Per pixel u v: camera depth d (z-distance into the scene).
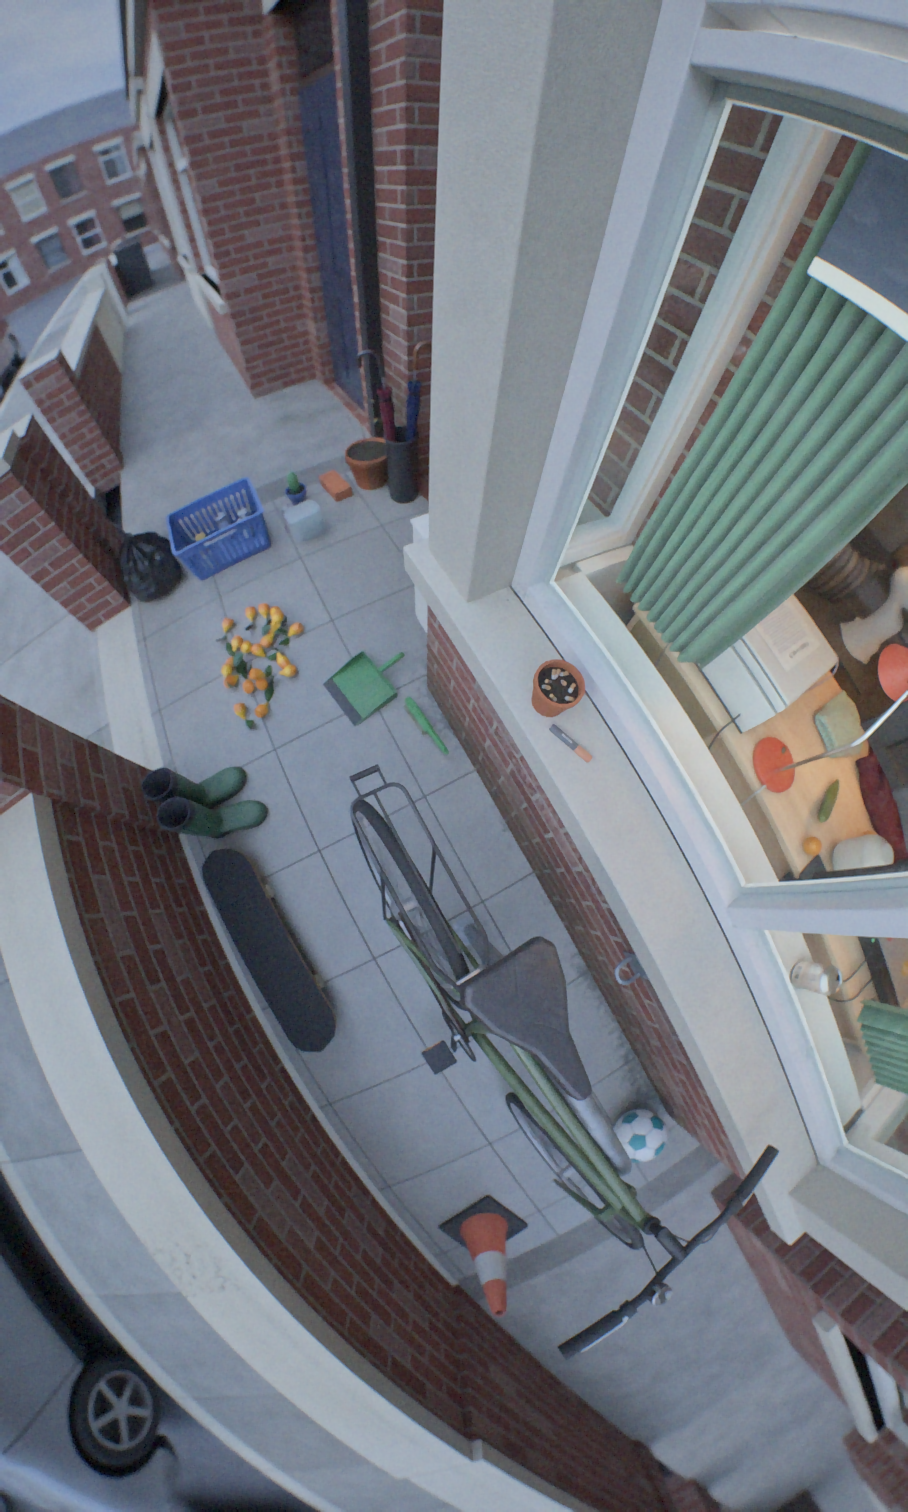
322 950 1.420
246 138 0.722
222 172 0.858
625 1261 0.995
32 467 1.041
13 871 0.699
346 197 0.880
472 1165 1.177
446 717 1.668
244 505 1.905
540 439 0.553
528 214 0.217
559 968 0.574
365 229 0.912
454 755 1.654
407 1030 1.346
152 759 1.598
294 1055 1.291
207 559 1.763
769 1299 0.760
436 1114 1.246
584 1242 1.042
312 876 1.497
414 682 1.737
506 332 0.357
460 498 0.693
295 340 2.144
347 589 1.866
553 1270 0.995
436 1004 1.380
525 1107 0.961
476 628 0.905
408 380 1.506
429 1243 1.043
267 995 1.267
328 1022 1.244
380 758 1.639
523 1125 1.190
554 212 0.217
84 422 1.719
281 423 2.317
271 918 1.350
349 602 1.845
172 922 1.169
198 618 1.805
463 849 1.551
